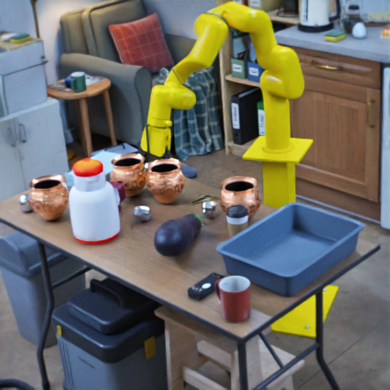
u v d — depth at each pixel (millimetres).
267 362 2783
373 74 3728
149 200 2812
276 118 3084
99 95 4989
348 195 4187
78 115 4938
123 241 2558
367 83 3771
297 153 3122
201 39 2832
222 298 2097
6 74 4206
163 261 2428
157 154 2911
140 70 4664
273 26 4754
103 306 2787
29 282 3181
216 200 2773
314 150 4157
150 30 5114
